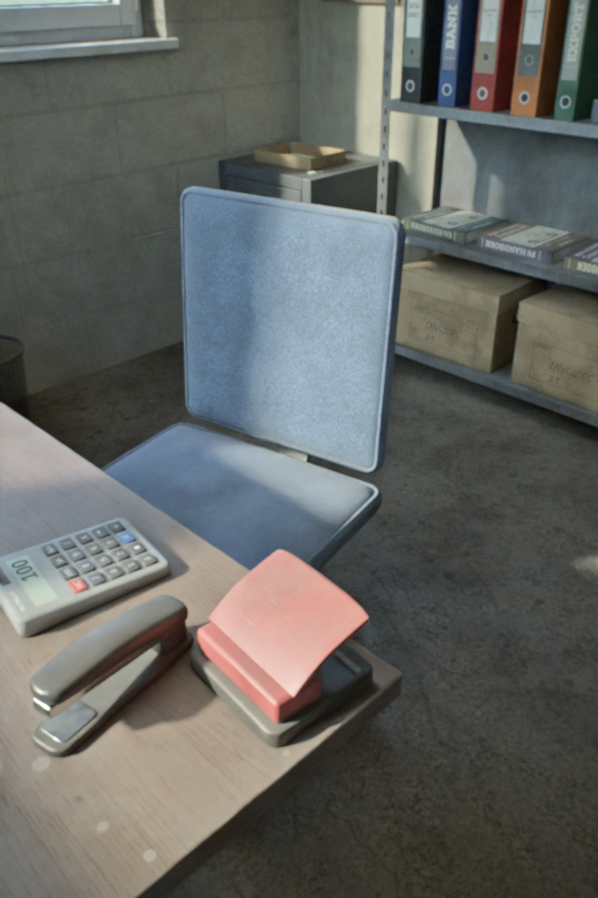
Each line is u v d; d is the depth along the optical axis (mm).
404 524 2056
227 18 2720
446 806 1363
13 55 2246
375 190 2808
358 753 1456
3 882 500
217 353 1464
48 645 676
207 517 1297
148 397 2682
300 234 1276
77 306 2710
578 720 1516
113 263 2749
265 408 1447
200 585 741
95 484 888
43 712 568
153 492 1365
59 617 694
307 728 597
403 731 1498
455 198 2722
